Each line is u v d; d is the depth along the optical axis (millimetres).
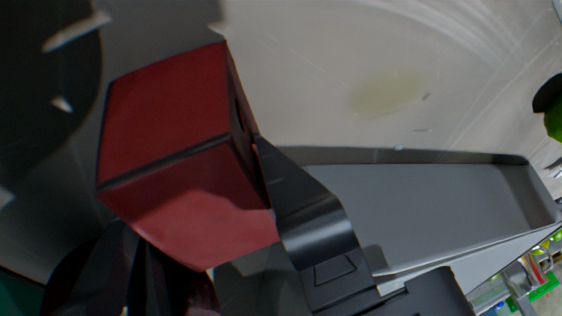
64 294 58
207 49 81
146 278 76
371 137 189
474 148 278
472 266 282
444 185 252
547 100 273
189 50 79
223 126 74
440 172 257
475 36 165
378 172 209
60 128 51
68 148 58
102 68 55
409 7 127
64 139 55
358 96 155
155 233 76
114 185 53
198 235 93
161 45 69
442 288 89
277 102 126
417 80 170
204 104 74
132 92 63
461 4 140
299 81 125
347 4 108
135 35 59
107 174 52
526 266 546
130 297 71
